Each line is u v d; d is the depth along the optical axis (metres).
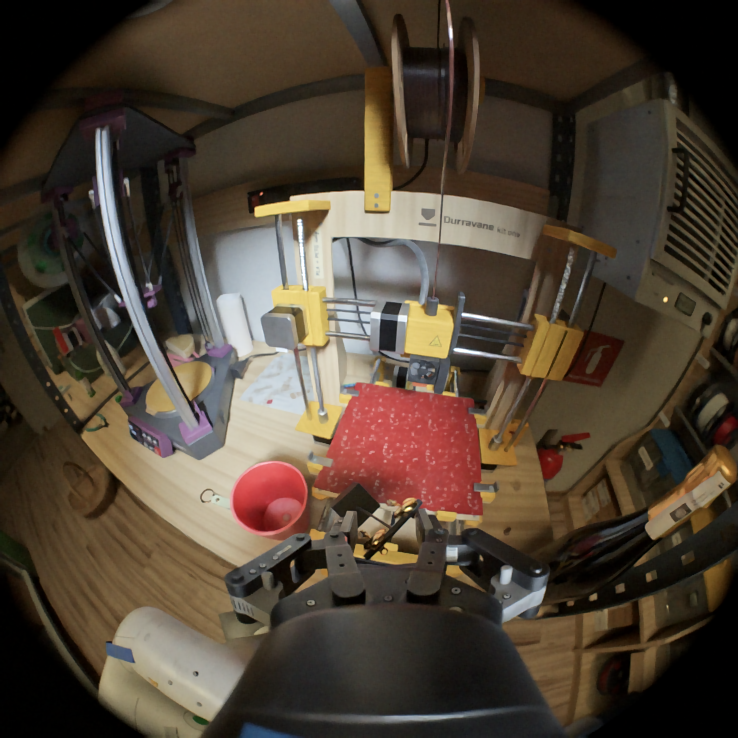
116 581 0.478
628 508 0.486
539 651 0.373
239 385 0.587
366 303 0.272
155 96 0.146
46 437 0.967
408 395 0.418
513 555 0.076
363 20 0.096
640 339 0.438
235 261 0.633
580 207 0.337
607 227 0.264
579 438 0.598
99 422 0.432
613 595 0.103
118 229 0.166
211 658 0.091
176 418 0.404
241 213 0.509
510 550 0.081
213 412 0.425
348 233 0.273
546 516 0.303
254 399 0.543
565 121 0.220
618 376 0.529
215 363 0.560
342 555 0.090
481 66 0.180
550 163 0.306
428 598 0.056
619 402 0.575
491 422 0.397
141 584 0.530
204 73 0.155
